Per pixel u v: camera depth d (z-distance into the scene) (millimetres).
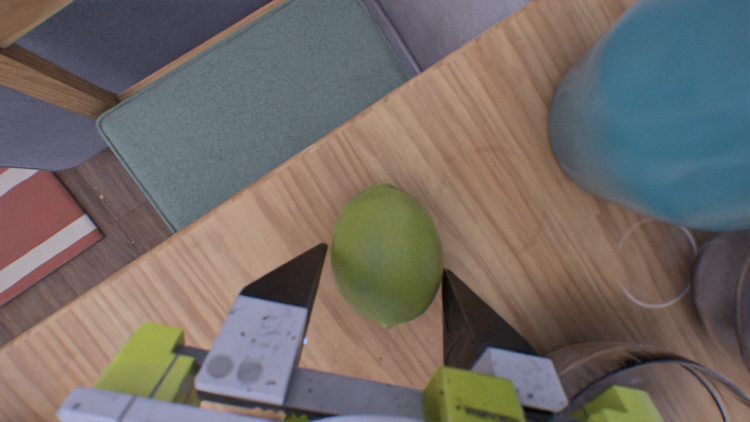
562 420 109
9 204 839
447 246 208
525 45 211
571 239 218
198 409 81
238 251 195
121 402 78
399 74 478
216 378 83
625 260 222
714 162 124
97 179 867
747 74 109
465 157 208
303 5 461
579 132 172
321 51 464
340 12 465
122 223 876
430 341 209
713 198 133
